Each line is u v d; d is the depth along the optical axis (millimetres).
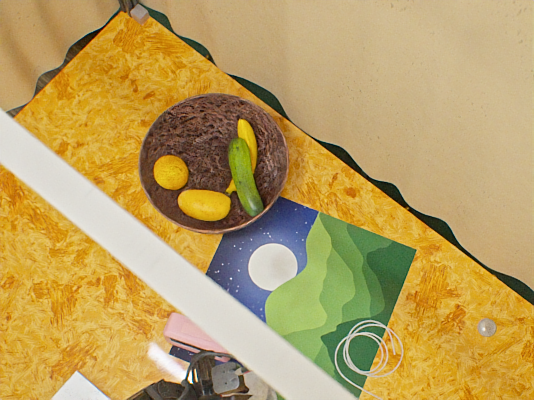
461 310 1726
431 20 1207
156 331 1708
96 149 1817
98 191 760
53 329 1708
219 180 1797
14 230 1765
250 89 2334
